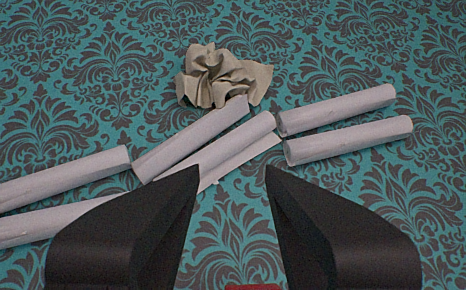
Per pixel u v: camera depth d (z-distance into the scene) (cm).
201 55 43.0
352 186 41.3
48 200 39.3
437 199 40.8
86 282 7.1
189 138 39.6
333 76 49.7
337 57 51.5
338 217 8.5
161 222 9.2
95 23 53.4
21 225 35.2
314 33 53.8
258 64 48.6
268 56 51.2
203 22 54.3
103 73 48.6
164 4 56.0
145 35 52.5
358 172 42.3
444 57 52.2
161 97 46.9
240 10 55.9
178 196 11.0
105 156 39.1
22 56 49.7
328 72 50.0
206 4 56.3
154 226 8.6
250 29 53.8
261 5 56.6
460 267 37.1
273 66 47.5
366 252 7.0
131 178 41.0
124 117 45.1
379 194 40.9
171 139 40.6
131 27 53.2
